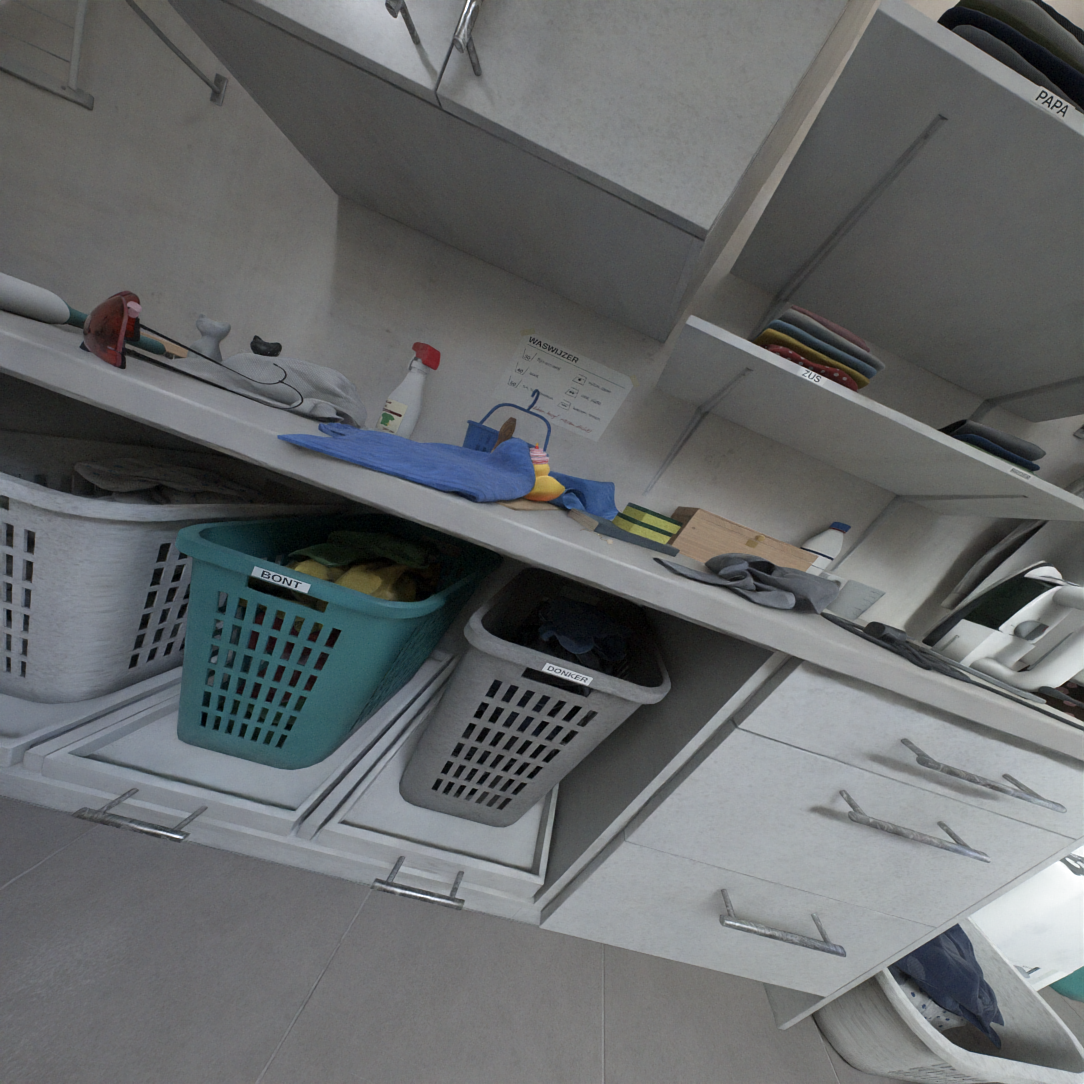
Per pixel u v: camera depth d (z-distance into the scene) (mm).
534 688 465
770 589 429
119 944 425
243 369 458
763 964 528
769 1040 567
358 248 712
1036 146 378
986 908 740
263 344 525
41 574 422
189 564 528
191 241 709
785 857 452
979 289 553
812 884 468
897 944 510
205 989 417
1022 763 399
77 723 488
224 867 522
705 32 384
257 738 571
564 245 571
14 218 699
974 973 561
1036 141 375
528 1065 453
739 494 866
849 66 374
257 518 580
